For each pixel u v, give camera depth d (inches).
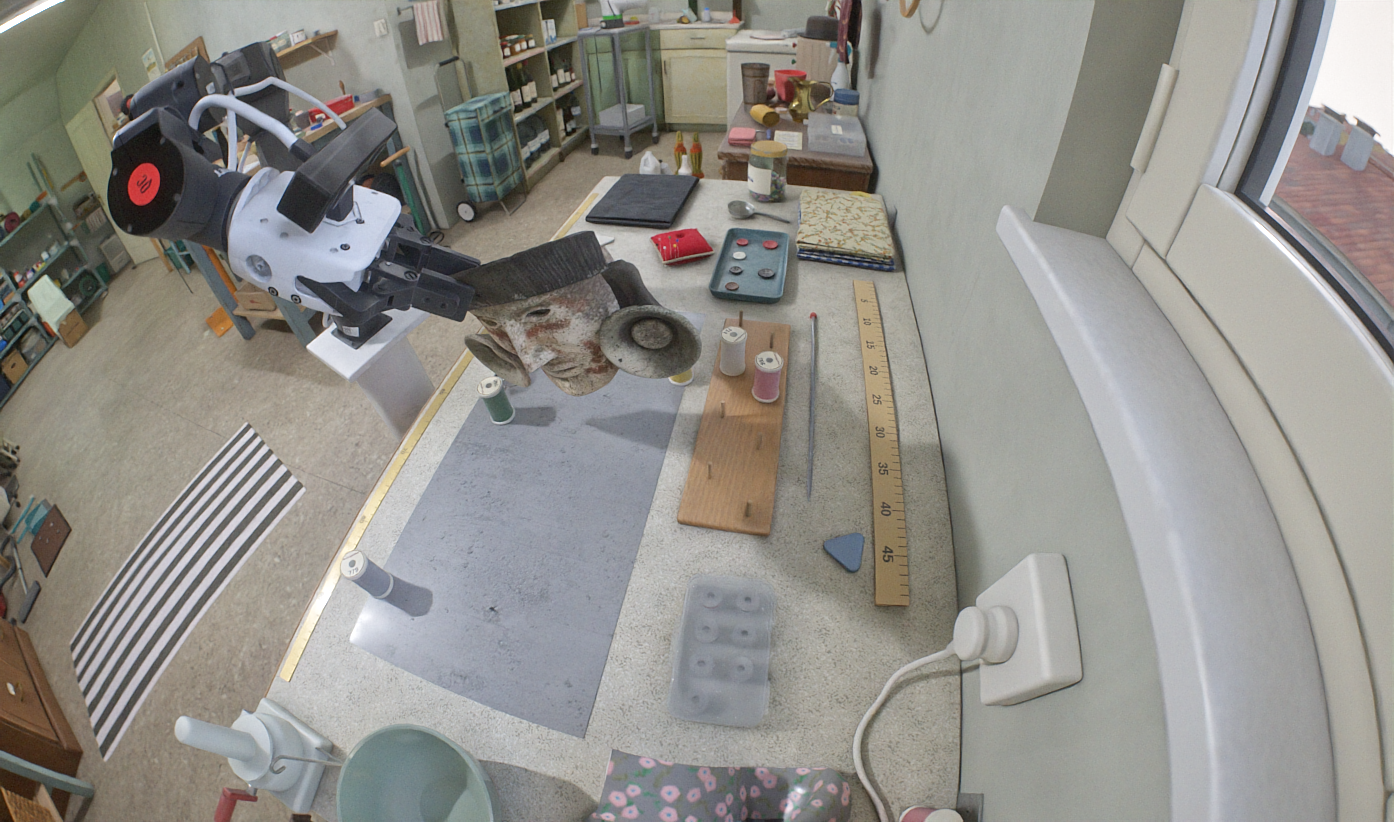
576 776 11.44
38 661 22.94
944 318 21.19
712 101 131.46
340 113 70.94
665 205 34.83
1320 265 4.17
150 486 51.20
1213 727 3.09
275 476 54.00
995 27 13.96
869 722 12.22
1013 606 9.54
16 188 68.00
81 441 57.83
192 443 58.26
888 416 20.70
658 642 14.62
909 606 14.85
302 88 78.54
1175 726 3.78
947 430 19.31
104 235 126.14
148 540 44.00
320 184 7.54
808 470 19.03
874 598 15.17
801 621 14.88
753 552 16.83
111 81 73.70
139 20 58.56
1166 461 6.29
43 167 80.27
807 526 17.44
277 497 51.53
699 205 36.37
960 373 18.56
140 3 54.62
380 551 16.82
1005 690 8.67
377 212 10.95
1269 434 5.36
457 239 98.28
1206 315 7.57
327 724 11.61
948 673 12.96
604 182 40.76
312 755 10.12
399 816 9.40
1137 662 5.76
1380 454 2.29
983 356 16.33
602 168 121.54
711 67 123.77
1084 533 8.72
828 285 28.22
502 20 98.85
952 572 15.53
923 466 18.94
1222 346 7.00
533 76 109.83
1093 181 11.08
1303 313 4.17
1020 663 8.45
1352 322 3.16
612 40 115.41
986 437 15.28
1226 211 6.09
